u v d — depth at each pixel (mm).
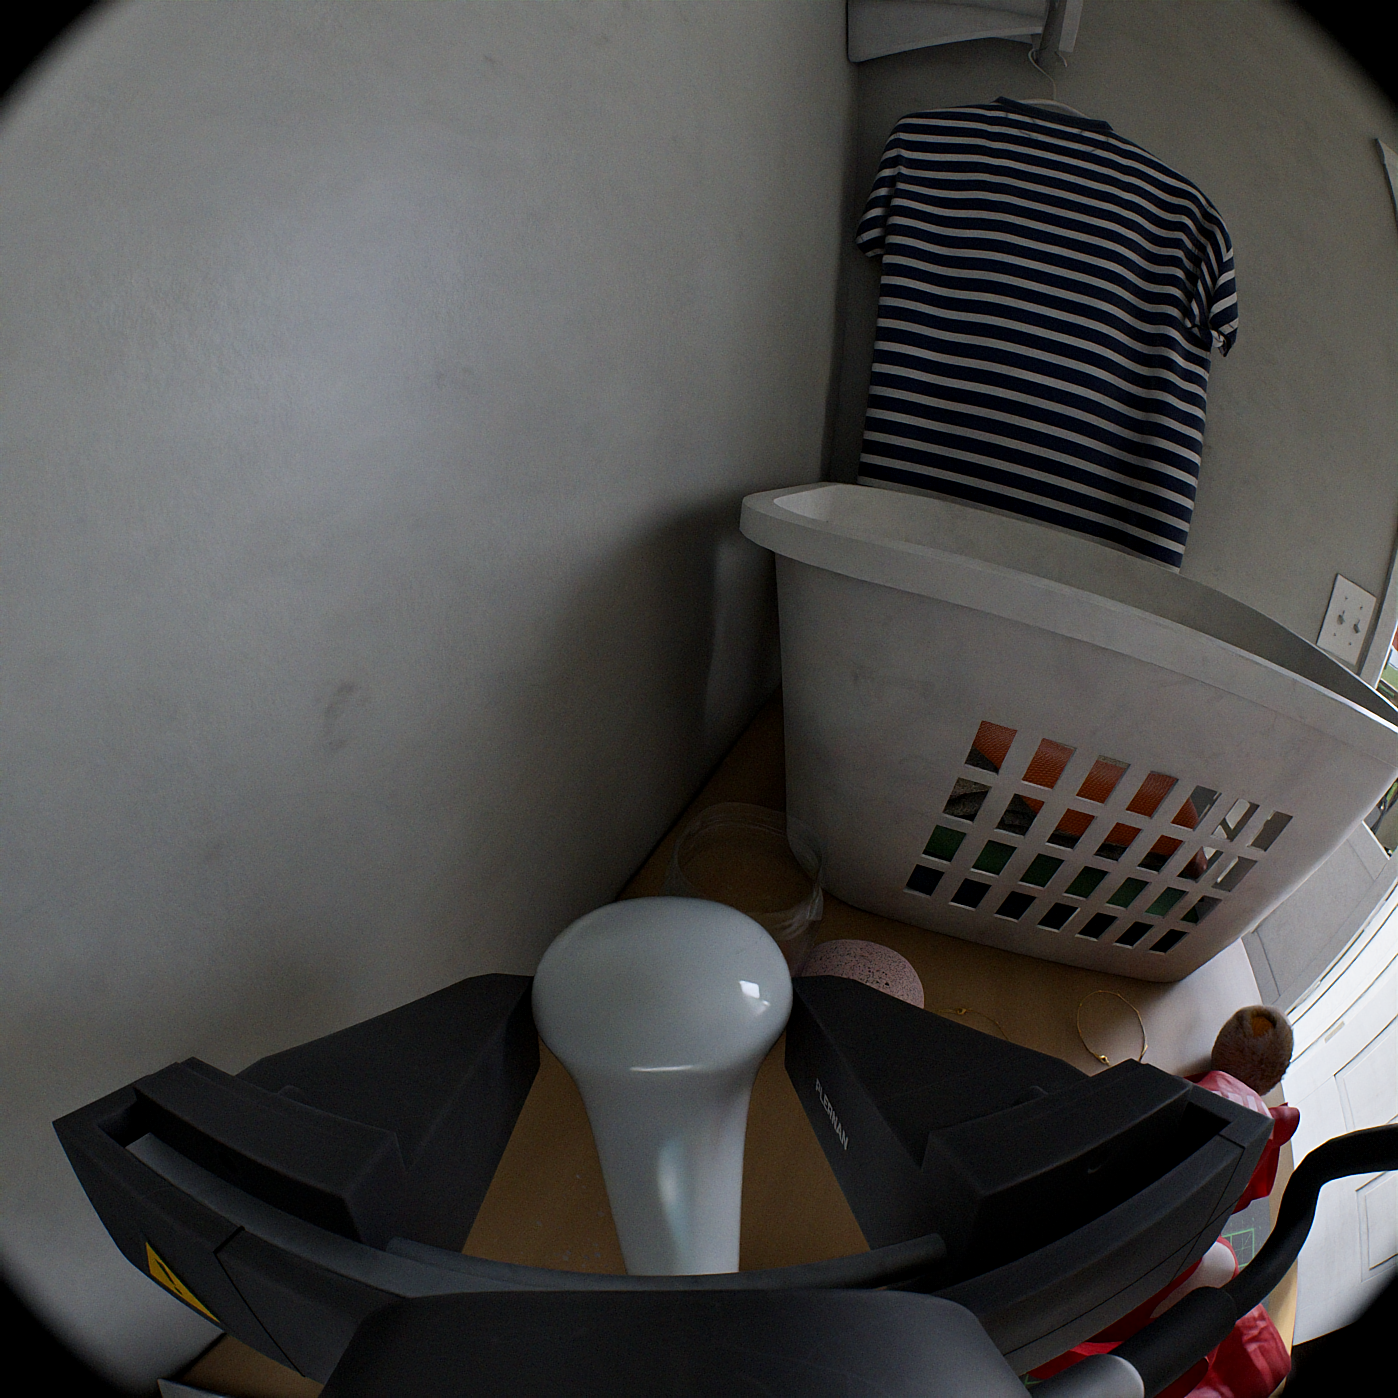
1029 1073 55
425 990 181
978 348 450
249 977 101
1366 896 508
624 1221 81
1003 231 365
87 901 55
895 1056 69
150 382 52
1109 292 341
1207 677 147
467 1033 74
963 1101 52
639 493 248
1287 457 332
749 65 178
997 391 459
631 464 233
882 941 321
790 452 468
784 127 250
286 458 91
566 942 97
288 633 106
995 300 412
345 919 138
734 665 471
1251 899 186
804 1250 144
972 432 496
